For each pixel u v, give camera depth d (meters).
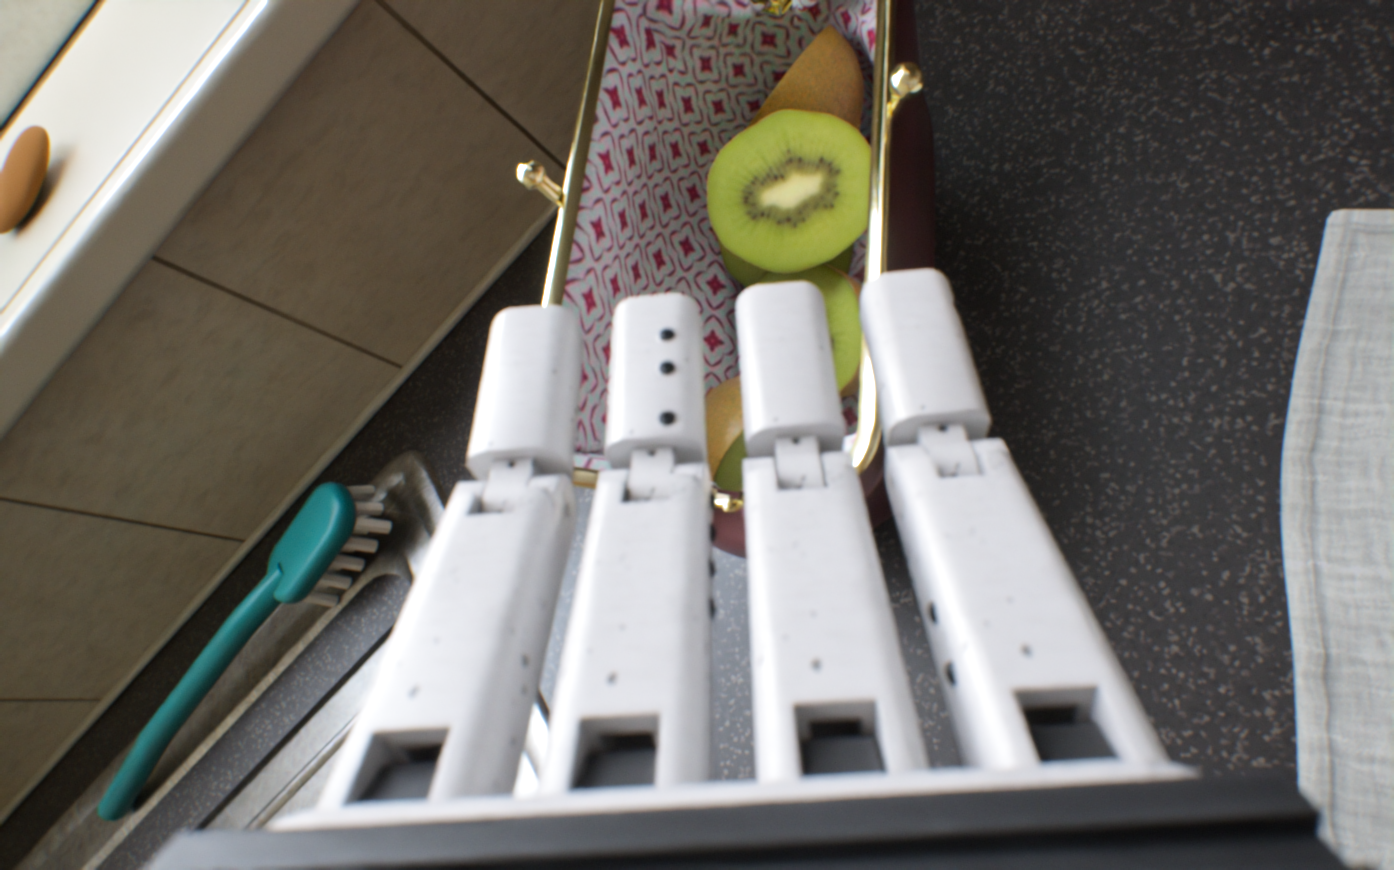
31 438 0.359
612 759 0.071
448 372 0.432
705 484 0.100
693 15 0.286
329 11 0.295
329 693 0.399
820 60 0.275
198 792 0.421
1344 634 0.209
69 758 0.493
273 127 0.329
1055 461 0.261
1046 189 0.294
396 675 0.077
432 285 0.423
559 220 0.238
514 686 0.079
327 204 0.363
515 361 0.114
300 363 0.410
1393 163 0.241
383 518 0.416
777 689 0.071
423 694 0.075
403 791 0.069
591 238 0.244
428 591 0.086
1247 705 0.216
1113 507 0.248
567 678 0.075
